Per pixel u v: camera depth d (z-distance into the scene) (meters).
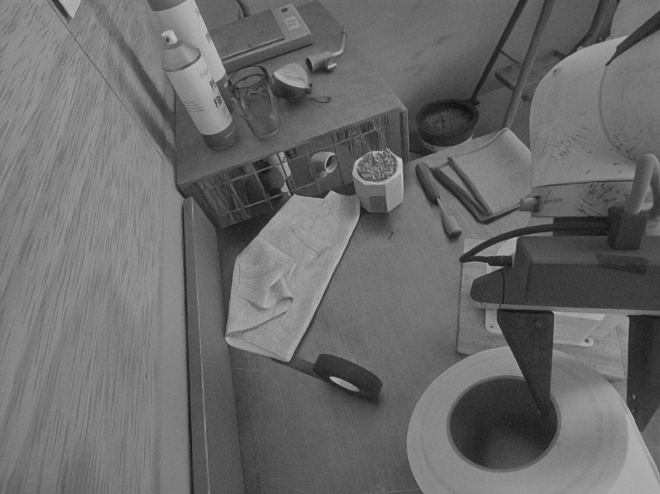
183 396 0.442
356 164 0.665
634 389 0.240
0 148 0.298
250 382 0.539
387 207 0.670
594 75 0.194
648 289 0.163
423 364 0.506
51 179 0.346
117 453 0.307
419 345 0.523
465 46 1.972
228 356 0.562
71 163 0.385
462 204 0.658
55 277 0.308
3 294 0.255
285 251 0.663
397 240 0.639
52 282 0.302
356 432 0.472
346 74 0.772
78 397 0.287
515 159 0.657
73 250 0.341
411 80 2.035
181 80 0.580
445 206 0.663
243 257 0.658
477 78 2.147
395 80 2.008
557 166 0.222
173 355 0.453
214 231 0.725
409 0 1.715
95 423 0.295
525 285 0.178
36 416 0.247
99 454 0.288
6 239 0.273
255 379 0.541
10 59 0.348
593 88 0.192
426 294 0.567
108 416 0.311
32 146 0.336
